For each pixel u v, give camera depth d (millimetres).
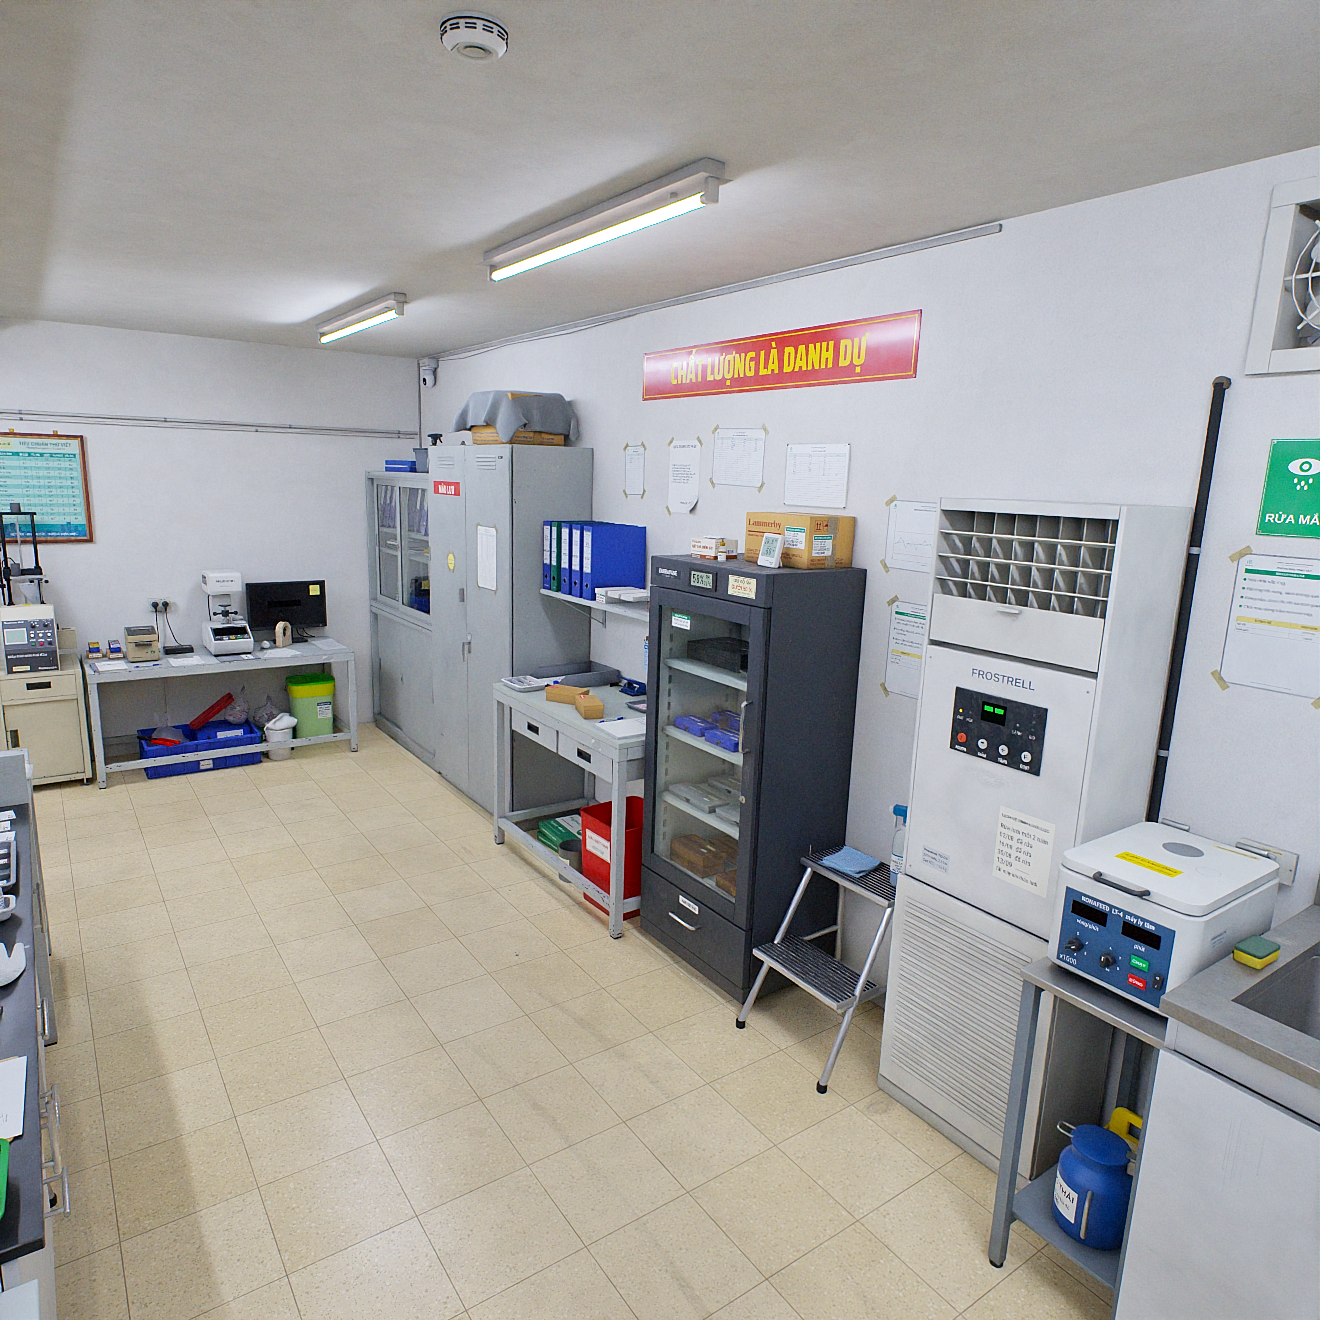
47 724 4786
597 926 3594
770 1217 2207
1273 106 1684
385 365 5946
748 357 3351
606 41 1514
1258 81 1584
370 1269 2029
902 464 2818
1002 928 2266
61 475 5041
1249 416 2015
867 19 1414
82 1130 2419
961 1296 2009
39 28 1533
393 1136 2433
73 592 5184
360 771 5321
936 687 2387
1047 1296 2016
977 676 2280
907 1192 2298
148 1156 2336
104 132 2015
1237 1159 1539
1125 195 2190
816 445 3105
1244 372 2015
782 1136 2480
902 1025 2573
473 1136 2443
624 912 3500
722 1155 2403
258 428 5579
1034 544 2333
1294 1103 1475
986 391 2552
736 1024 2962
